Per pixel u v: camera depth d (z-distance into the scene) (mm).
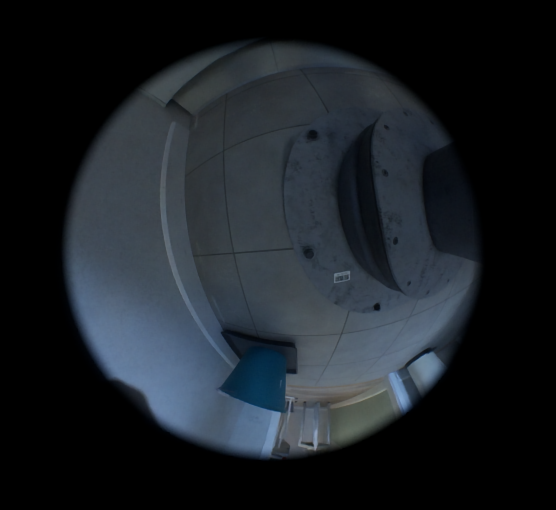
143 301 149
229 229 274
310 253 177
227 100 166
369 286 169
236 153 220
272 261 262
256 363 278
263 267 272
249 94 147
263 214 242
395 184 57
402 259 69
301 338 303
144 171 140
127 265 125
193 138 237
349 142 117
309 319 275
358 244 126
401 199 58
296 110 148
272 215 238
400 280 73
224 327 407
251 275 288
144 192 160
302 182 164
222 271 314
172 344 183
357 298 181
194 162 258
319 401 678
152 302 175
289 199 177
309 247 185
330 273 187
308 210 174
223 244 290
